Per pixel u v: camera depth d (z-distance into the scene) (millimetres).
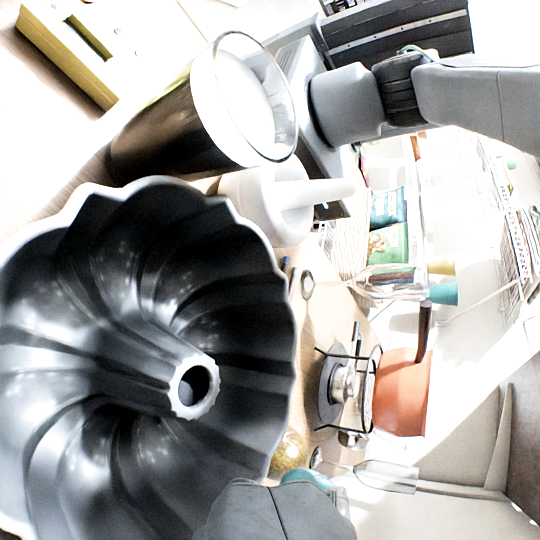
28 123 154
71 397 160
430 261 967
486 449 637
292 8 2932
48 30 136
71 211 108
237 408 260
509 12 862
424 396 369
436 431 763
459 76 218
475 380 784
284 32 545
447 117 280
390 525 327
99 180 206
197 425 243
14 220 149
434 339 950
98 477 155
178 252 245
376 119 424
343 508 137
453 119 268
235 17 1868
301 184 315
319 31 483
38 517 83
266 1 2349
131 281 218
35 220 162
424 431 362
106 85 181
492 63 190
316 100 427
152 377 148
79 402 165
